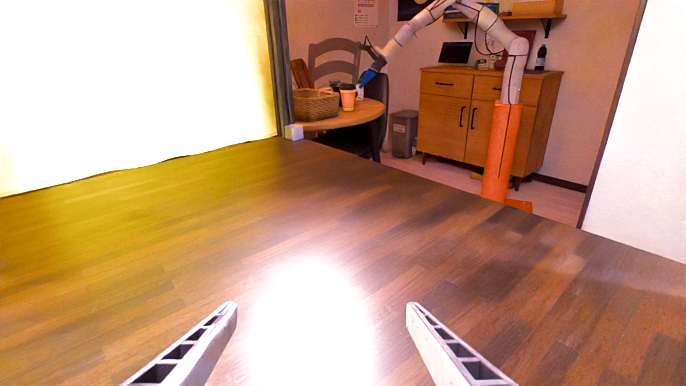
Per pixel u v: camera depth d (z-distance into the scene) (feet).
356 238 1.583
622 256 1.398
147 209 1.911
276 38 2.825
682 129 2.710
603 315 1.112
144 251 1.528
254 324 1.122
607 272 1.309
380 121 6.148
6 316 1.175
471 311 1.149
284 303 1.208
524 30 7.732
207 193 2.089
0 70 1.952
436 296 1.220
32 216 1.869
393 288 1.265
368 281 1.304
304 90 5.387
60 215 1.871
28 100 2.075
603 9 6.641
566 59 7.353
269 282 1.314
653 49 2.697
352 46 7.494
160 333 1.095
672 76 2.662
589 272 1.313
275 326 1.112
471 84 7.897
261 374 0.953
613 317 1.103
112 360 1.004
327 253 1.480
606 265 1.348
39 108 2.121
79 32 2.146
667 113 2.749
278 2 2.771
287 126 3.098
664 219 2.967
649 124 2.854
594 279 1.275
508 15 7.518
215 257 1.473
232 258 1.464
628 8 6.366
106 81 2.297
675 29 2.570
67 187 2.237
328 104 4.762
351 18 9.449
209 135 2.852
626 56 2.816
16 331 1.112
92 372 0.968
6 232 1.713
